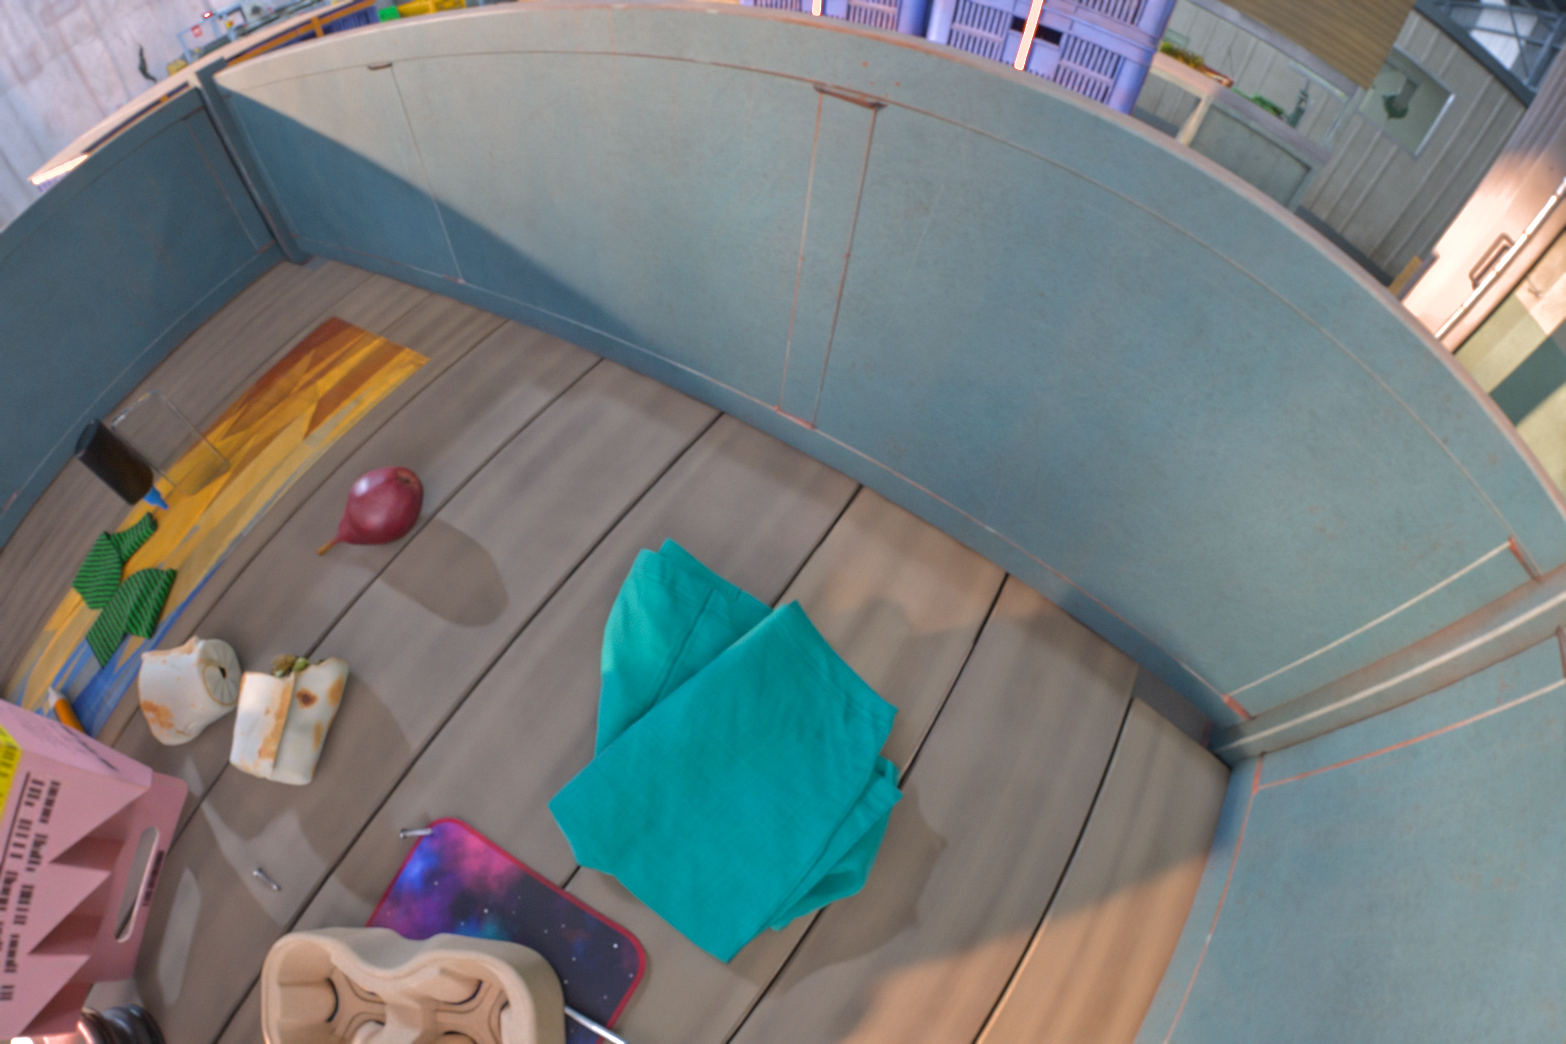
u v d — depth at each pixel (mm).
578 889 366
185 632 443
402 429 521
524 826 381
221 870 363
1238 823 333
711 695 375
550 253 447
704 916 345
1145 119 2999
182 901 351
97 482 534
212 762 397
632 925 357
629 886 350
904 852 371
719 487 481
